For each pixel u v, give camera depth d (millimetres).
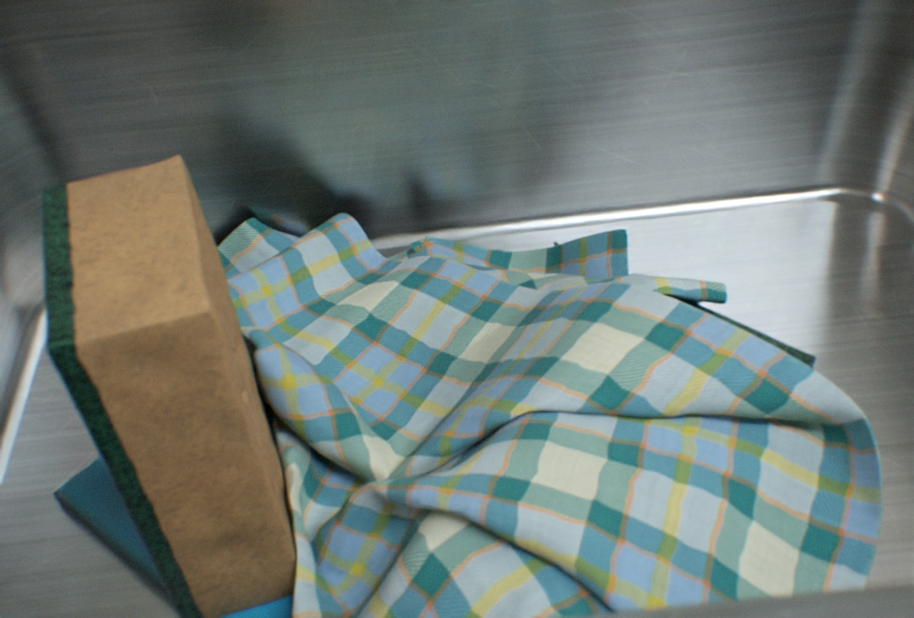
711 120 553
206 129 535
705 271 546
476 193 569
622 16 515
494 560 364
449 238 579
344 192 563
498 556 365
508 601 354
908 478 449
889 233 556
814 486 395
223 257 565
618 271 501
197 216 363
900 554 424
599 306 431
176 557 384
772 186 580
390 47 516
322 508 443
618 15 515
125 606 433
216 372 333
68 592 439
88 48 507
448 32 513
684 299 444
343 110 534
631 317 420
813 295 528
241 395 354
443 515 382
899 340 503
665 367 400
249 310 496
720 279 541
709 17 519
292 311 513
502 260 554
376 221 575
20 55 505
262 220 569
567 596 353
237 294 492
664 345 407
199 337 322
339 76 523
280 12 502
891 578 417
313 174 555
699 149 562
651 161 565
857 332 509
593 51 525
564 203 576
